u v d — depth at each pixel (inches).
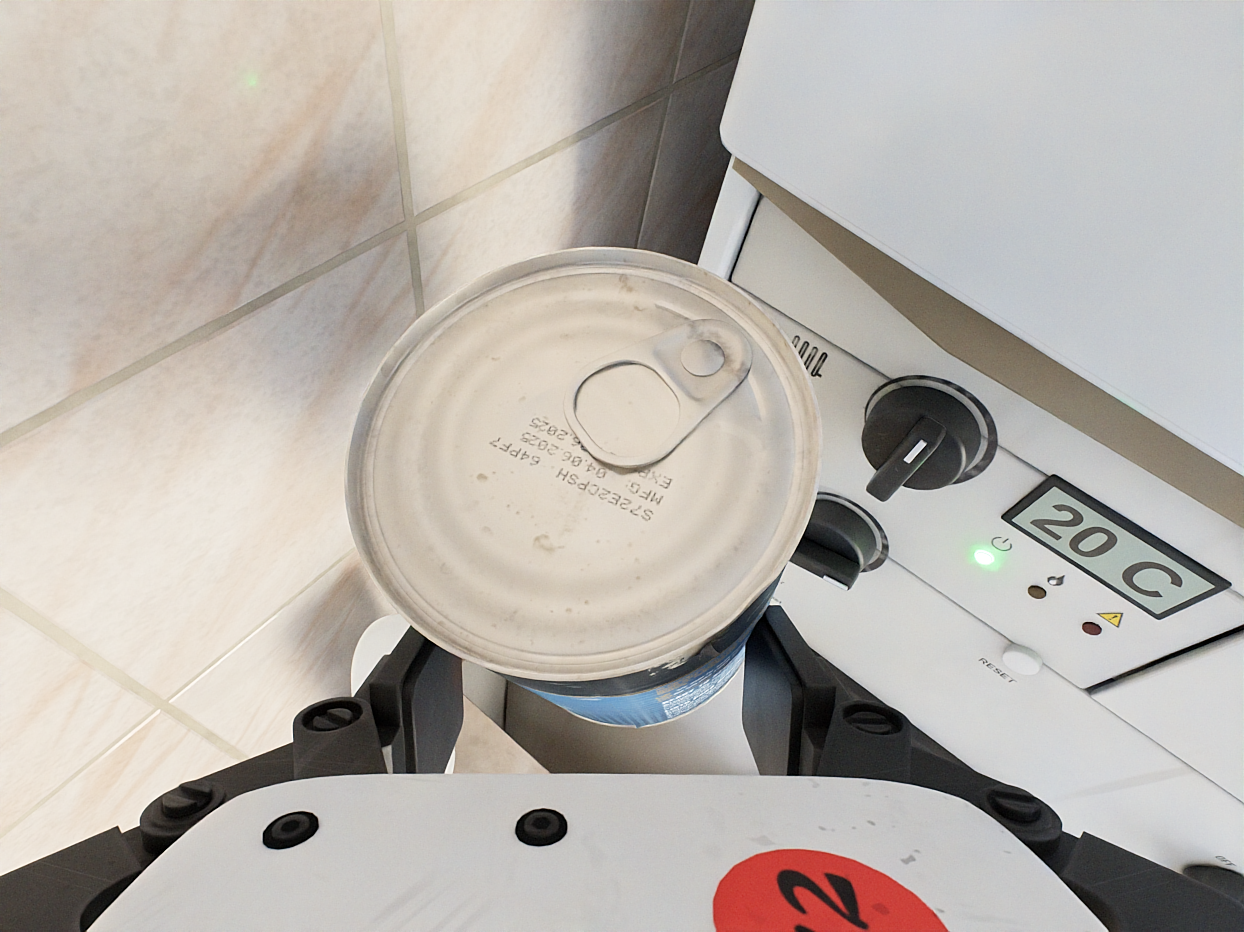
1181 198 4.86
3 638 7.23
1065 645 10.02
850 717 4.36
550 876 2.44
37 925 2.96
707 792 3.05
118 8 4.78
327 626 13.28
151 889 2.46
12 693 7.78
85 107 4.98
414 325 5.27
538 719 31.70
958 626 11.20
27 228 5.15
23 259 5.25
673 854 2.58
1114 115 4.86
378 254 8.36
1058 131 5.15
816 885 2.41
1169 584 8.30
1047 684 10.73
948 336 7.73
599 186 11.63
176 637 9.64
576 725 28.08
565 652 4.19
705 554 4.36
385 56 6.78
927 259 6.42
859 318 8.83
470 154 8.61
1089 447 7.96
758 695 5.46
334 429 9.74
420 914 2.26
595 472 4.73
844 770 3.68
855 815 2.89
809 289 9.04
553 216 11.04
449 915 2.25
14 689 7.77
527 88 8.72
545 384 5.07
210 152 5.94
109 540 7.62
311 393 8.89
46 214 5.20
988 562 9.90
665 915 2.25
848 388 9.63
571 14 8.54
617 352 5.02
